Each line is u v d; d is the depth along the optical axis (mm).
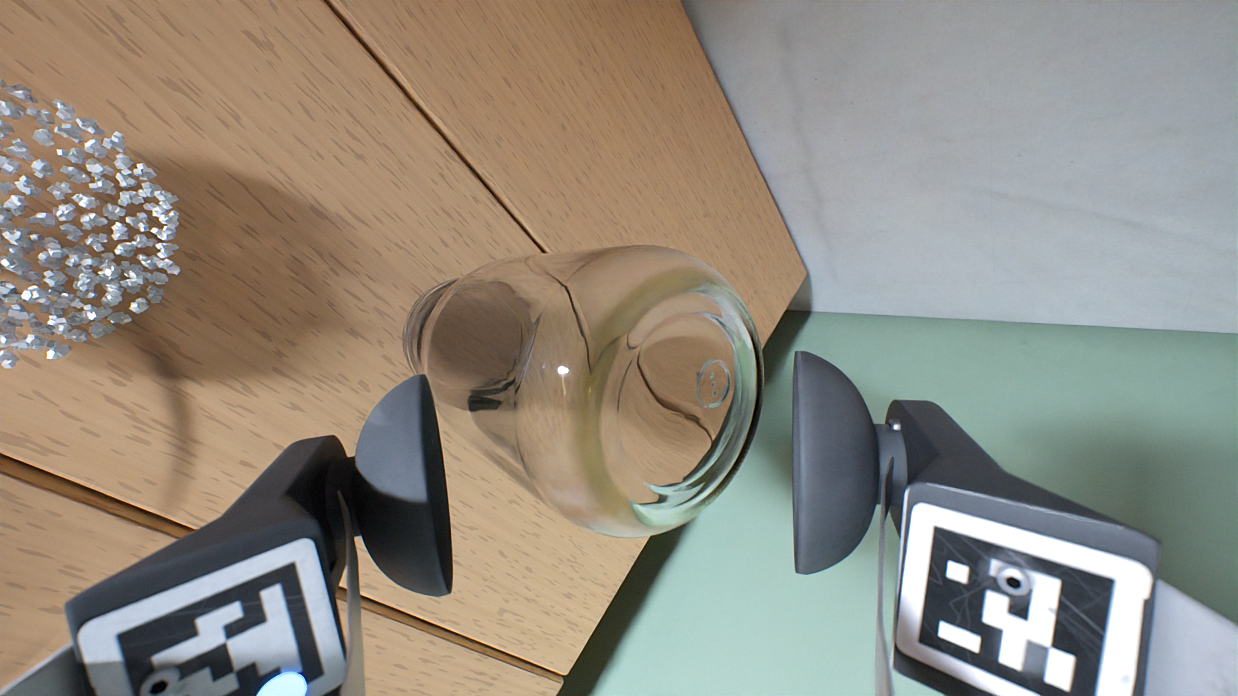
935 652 51
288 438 148
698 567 285
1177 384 210
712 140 253
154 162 123
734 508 297
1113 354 232
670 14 225
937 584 50
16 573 116
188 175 127
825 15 207
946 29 187
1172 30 154
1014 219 228
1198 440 194
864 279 315
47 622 120
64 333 108
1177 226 194
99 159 117
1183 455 194
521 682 216
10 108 100
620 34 208
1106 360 232
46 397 116
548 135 192
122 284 113
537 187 192
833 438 67
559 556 221
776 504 282
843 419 69
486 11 171
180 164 126
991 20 178
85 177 108
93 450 122
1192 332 220
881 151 240
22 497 115
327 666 52
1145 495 192
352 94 148
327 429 154
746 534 281
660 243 238
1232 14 145
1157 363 219
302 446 74
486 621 200
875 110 226
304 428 150
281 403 146
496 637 204
